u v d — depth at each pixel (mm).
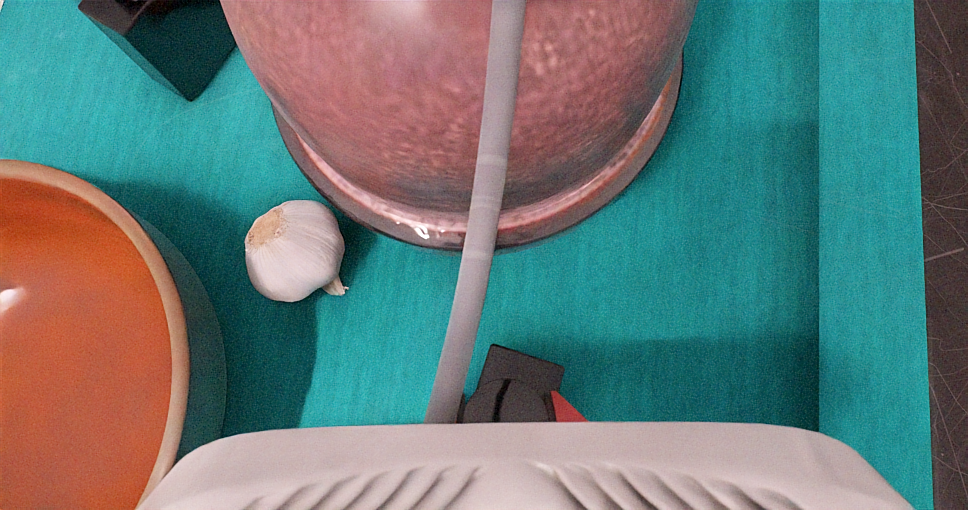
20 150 370
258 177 356
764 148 341
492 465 72
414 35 196
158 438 313
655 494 67
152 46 323
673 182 340
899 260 282
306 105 227
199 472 75
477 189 113
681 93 352
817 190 334
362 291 336
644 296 326
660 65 234
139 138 367
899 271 281
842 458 74
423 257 338
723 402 311
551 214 303
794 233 329
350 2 197
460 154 226
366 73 206
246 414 324
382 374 325
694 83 353
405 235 308
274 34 215
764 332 318
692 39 360
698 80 353
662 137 314
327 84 214
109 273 331
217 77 373
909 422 266
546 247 336
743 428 78
